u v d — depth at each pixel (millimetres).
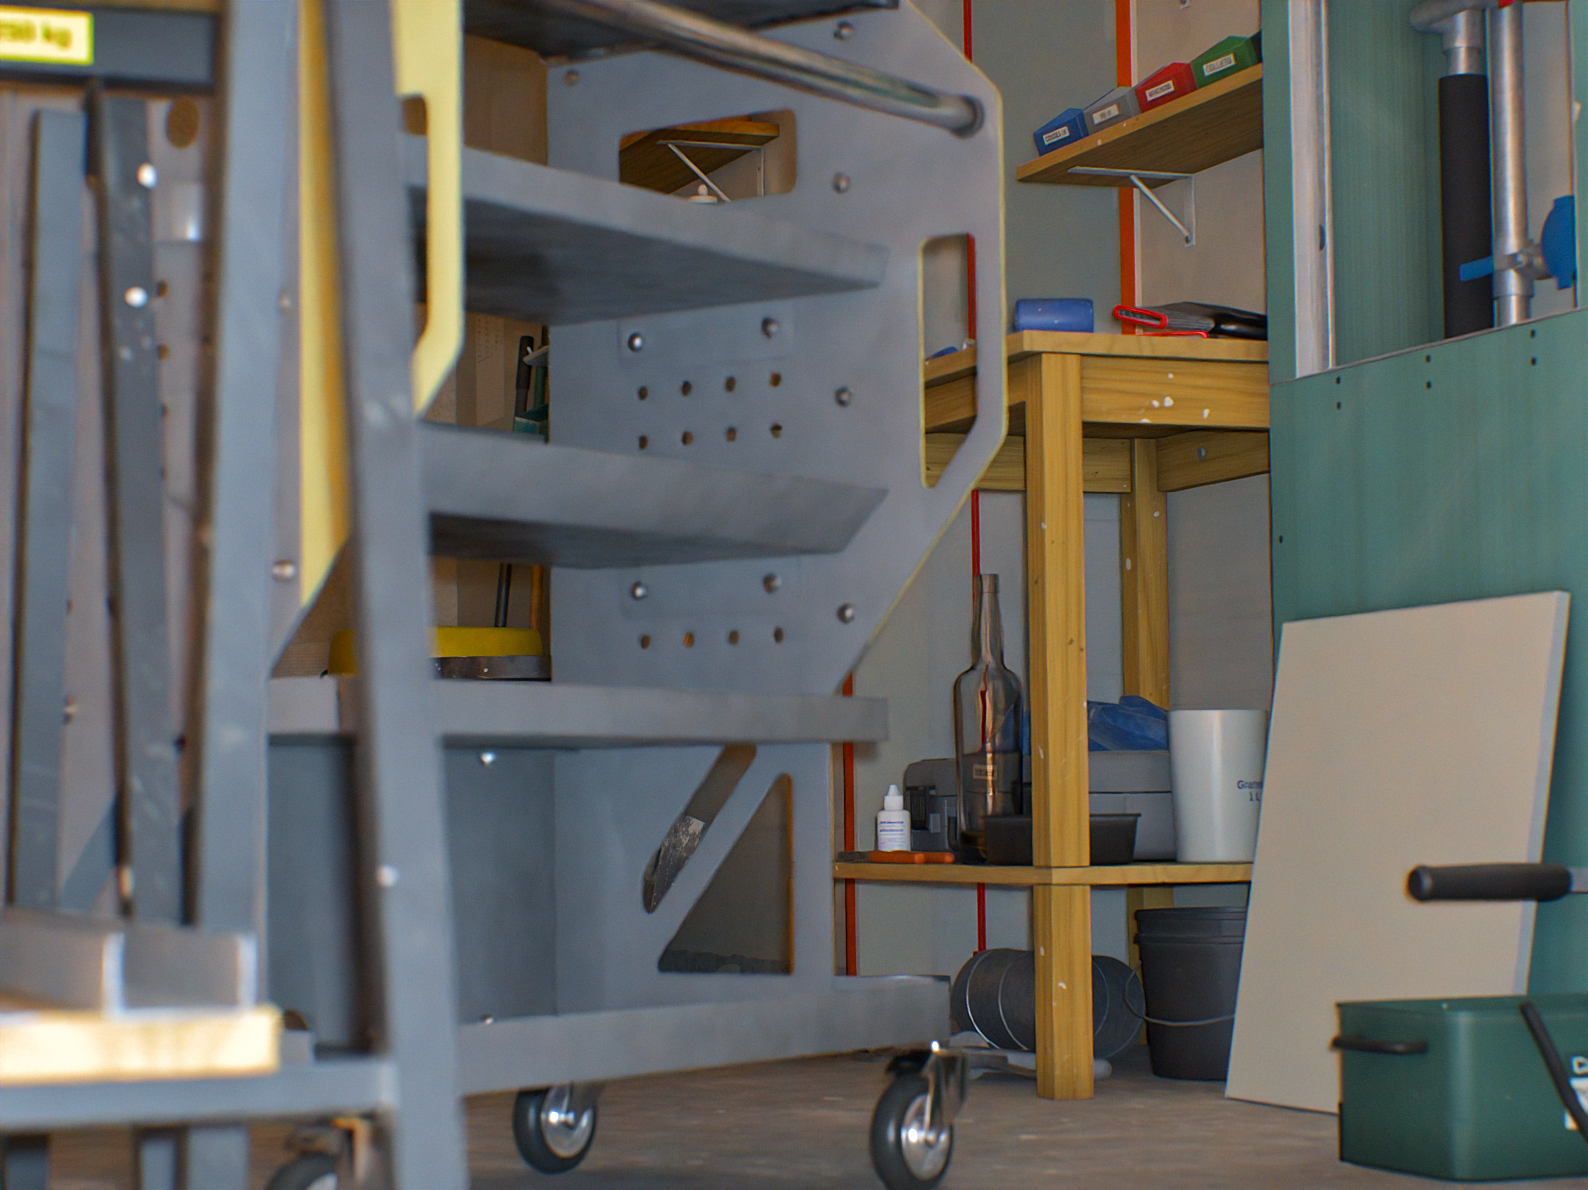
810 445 2741
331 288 2167
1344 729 3390
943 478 2667
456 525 2416
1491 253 3623
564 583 2880
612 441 2857
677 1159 2939
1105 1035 4063
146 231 1868
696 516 2532
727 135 5685
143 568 1819
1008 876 3612
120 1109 1243
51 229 1903
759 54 2417
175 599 2239
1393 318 3655
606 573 2855
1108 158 4234
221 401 1439
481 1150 3041
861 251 2672
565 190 2369
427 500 2294
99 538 2282
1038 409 3551
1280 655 3537
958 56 2676
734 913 5869
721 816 2775
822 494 2628
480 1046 2179
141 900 1773
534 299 2745
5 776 2319
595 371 2871
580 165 2891
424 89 2129
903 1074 2653
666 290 2707
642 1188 2713
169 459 2209
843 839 5414
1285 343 3575
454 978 2759
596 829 2849
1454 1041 2683
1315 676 3462
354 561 1344
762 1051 2434
